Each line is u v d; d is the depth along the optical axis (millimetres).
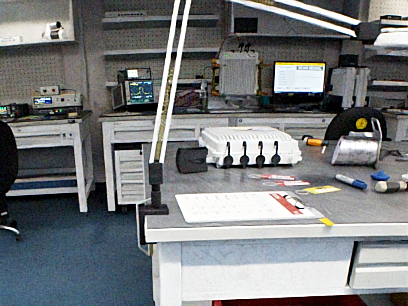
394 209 967
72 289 2467
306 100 3965
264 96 3810
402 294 1764
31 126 3301
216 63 3250
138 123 3312
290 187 1155
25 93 3893
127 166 3469
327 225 886
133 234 3245
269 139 1406
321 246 947
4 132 2776
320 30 3669
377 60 3775
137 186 3555
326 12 776
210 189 1151
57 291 2451
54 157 4170
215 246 943
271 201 1024
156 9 3568
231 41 3706
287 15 780
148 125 3321
